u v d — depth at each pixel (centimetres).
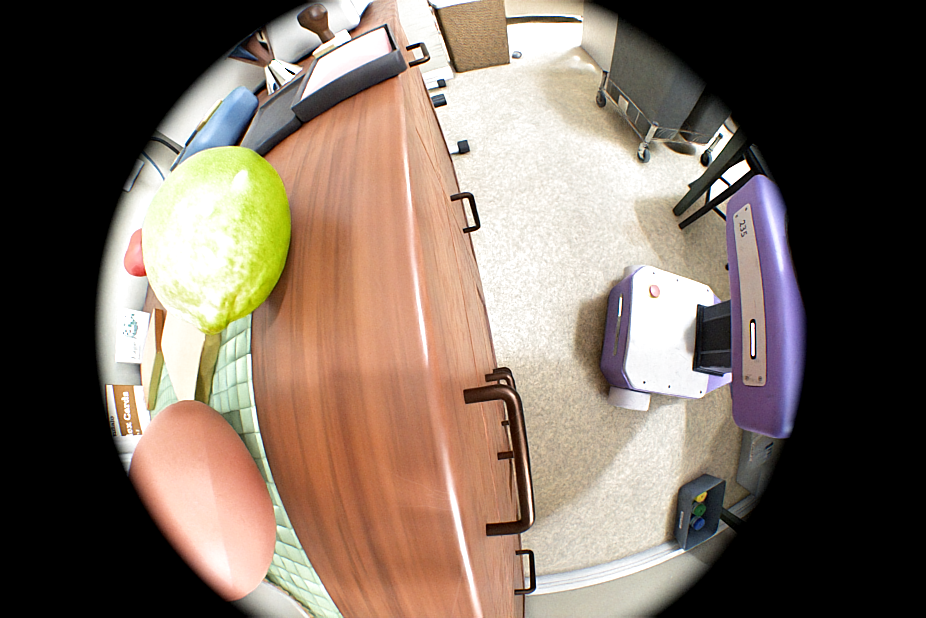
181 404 5.1
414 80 26.1
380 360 6.5
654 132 58.8
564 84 90.9
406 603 5.2
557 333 78.1
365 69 7.9
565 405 74.2
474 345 26.4
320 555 6.2
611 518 62.3
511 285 84.0
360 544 5.9
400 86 8.8
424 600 5.1
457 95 105.3
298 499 6.7
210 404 8.6
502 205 88.8
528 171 88.3
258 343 8.0
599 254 77.6
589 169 82.1
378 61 7.6
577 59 91.9
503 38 81.9
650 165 75.0
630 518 60.0
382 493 6.0
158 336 11.5
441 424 6.0
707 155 59.8
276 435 7.2
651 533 55.4
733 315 14.7
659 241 71.8
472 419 17.1
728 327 33.1
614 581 47.0
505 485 33.7
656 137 63.3
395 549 5.6
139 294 17.1
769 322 9.6
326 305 7.3
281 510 6.7
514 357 80.5
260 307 8.2
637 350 49.3
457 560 5.2
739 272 13.7
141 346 14.1
